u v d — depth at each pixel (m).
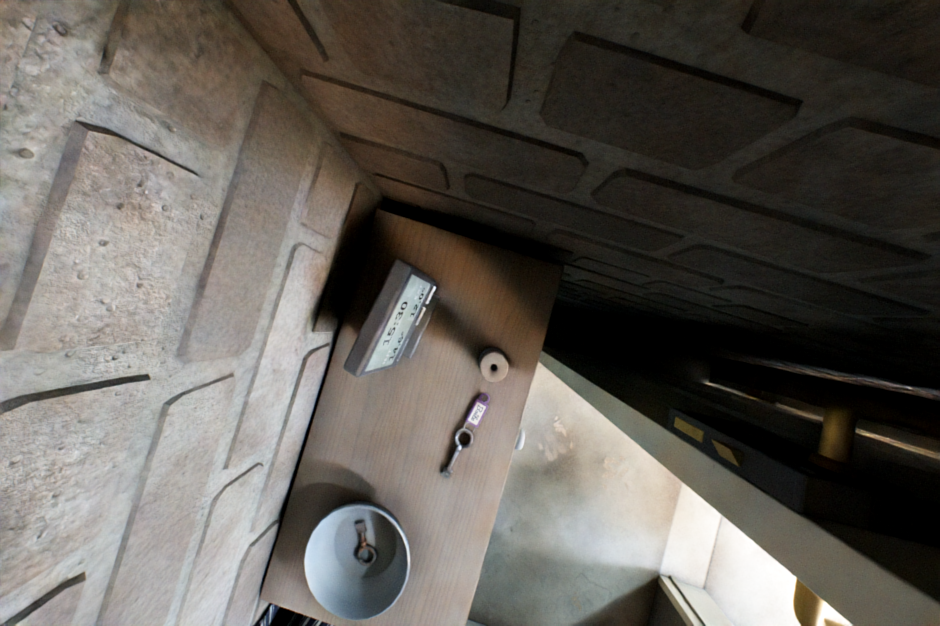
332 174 0.288
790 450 0.257
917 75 0.093
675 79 0.120
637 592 1.228
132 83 0.129
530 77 0.144
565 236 0.342
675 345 1.266
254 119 0.192
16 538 0.133
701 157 0.158
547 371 1.272
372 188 0.387
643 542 1.235
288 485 0.380
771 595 1.217
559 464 1.255
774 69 0.107
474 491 0.380
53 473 0.139
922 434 0.659
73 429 0.142
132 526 0.187
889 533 0.194
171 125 0.150
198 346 0.197
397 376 0.388
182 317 0.184
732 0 0.092
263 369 0.269
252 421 0.275
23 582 0.140
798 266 0.239
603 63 0.123
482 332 0.388
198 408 0.212
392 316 0.297
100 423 0.152
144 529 0.196
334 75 0.190
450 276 0.392
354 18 0.137
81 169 0.120
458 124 0.195
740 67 0.110
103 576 0.181
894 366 0.467
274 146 0.212
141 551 0.199
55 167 0.116
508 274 0.391
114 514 0.177
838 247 0.198
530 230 0.368
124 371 0.160
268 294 0.253
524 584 1.237
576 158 0.192
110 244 0.136
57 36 0.108
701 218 0.215
